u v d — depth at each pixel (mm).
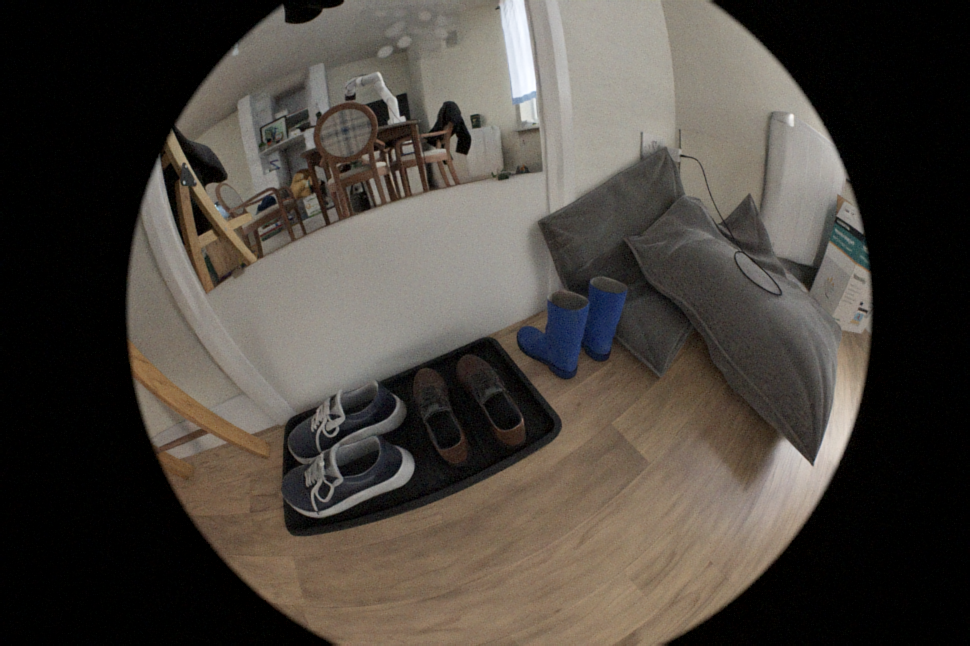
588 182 489
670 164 466
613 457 306
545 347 453
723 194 562
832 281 291
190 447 213
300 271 298
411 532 238
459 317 502
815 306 257
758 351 251
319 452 304
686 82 402
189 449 210
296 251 281
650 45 322
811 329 190
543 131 373
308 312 334
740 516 148
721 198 573
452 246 416
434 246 399
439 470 316
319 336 363
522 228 466
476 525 250
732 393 326
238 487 219
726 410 305
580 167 459
